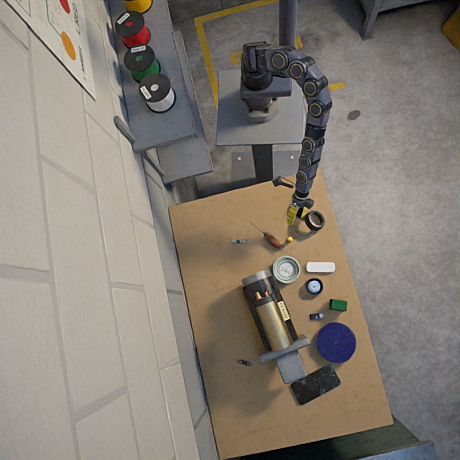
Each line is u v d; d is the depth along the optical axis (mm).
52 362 495
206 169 1445
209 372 1297
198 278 1366
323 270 1303
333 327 1250
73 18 881
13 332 435
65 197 649
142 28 1154
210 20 2746
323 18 2629
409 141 2374
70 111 755
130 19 1162
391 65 2492
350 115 2459
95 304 663
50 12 751
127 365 730
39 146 602
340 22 2606
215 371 1295
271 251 1351
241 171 2466
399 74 2472
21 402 416
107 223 810
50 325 512
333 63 2549
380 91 2466
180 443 909
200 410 1177
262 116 1401
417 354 2126
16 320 446
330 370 1240
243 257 1360
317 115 968
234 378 1283
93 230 732
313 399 1237
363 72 2508
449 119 2368
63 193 646
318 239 1338
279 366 1163
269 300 1132
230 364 1293
